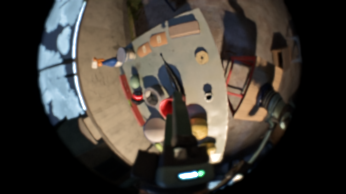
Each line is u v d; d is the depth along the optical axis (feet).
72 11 7.810
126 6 4.691
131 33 4.749
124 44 4.192
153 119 1.253
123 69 1.656
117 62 1.417
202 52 0.955
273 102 0.445
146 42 1.313
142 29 4.355
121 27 4.143
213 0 2.650
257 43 2.110
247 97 1.111
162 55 1.219
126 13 4.645
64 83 11.338
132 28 4.677
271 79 0.785
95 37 2.511
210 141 1.042
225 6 2.484
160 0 3.691
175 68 1.173
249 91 1.090
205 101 1.048
